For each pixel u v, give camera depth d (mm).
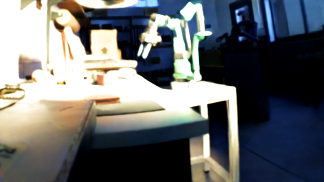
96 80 962
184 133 352
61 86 907
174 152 366
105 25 5678
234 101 1115
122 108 481
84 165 104
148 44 994
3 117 133
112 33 2510
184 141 376
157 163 358
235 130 1074
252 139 1831
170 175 356
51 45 1969
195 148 1820
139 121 386
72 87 880
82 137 113
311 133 1643
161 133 344
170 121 375
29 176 61
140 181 341
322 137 1496
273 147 1569
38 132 111
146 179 345
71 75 912
